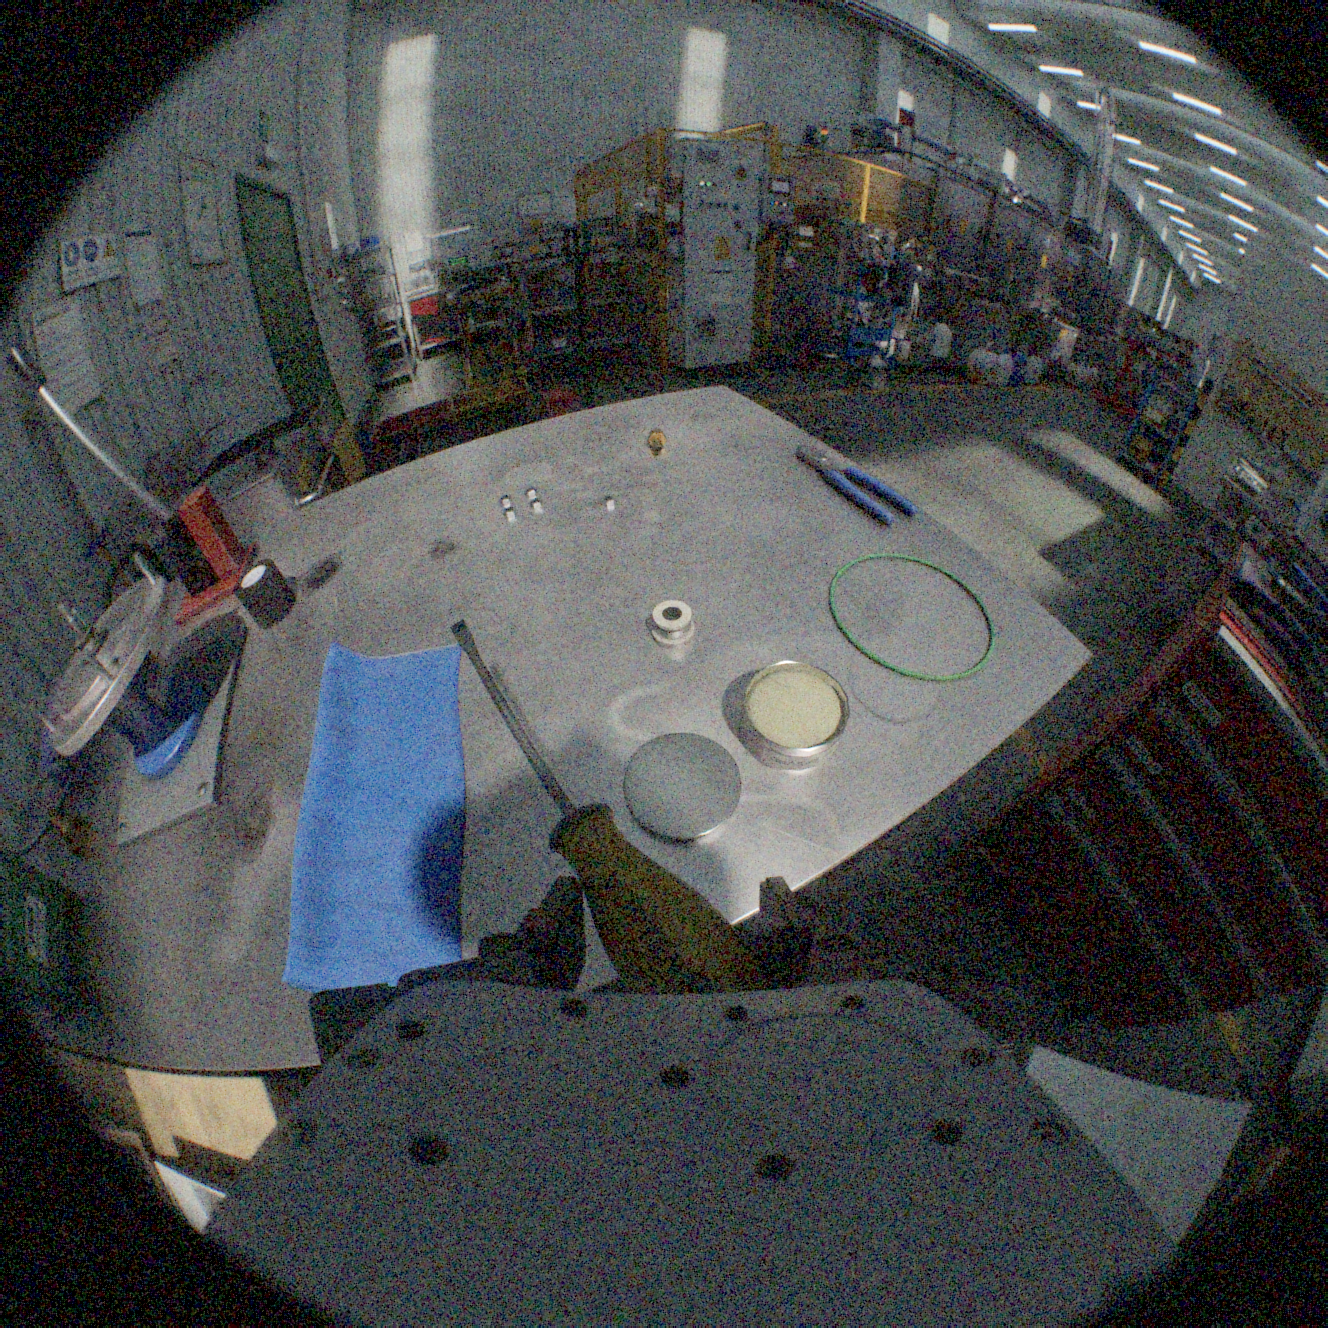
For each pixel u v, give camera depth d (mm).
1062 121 3808
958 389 3687
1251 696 320
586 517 455
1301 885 219
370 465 1671
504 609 367
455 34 1451
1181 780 438
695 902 126
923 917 941
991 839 867
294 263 1454
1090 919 630
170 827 200
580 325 1720
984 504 2194
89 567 353
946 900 964
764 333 3568
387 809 245
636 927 116
